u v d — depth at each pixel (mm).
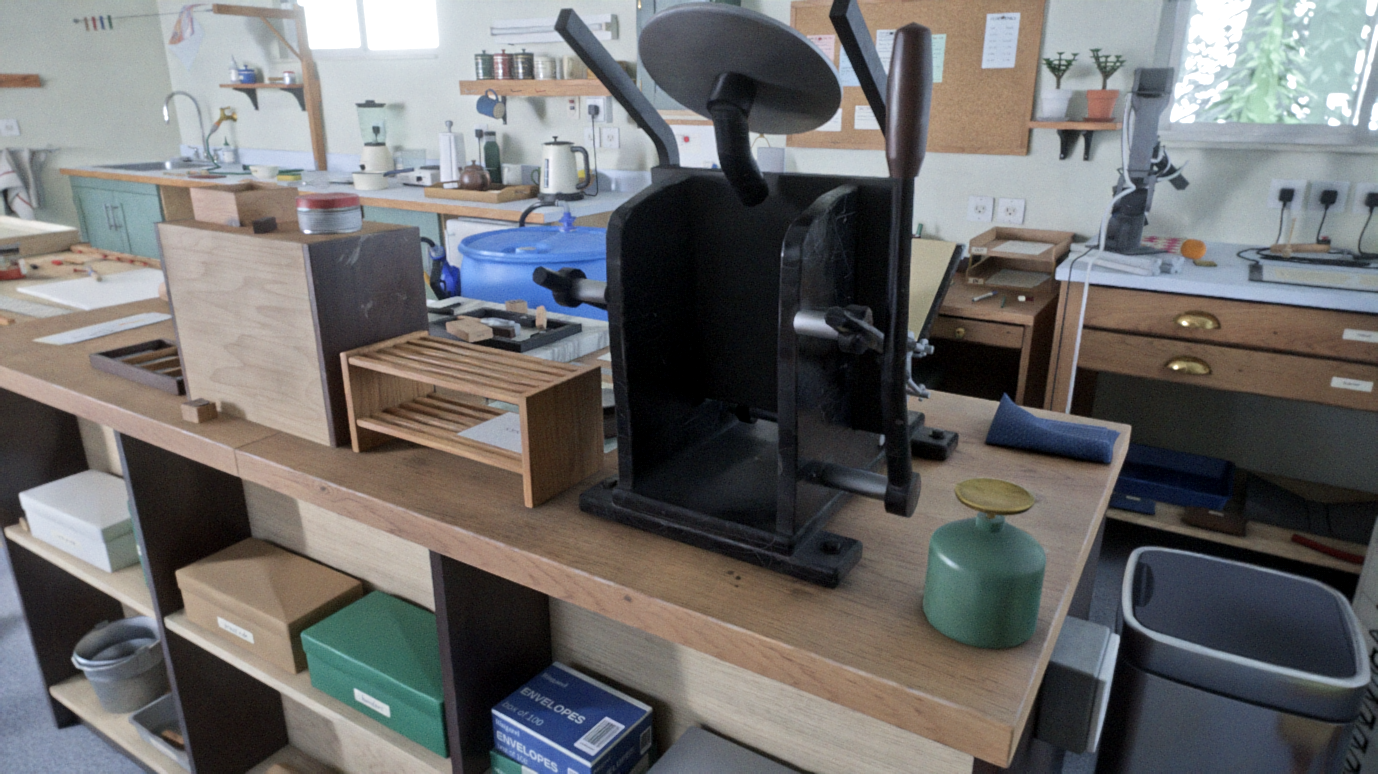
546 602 1160
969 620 708
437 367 1017
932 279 1058
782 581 809
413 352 1091
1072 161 2762
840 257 789
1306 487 2575
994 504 702
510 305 1631
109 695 1747
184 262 1178
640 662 1102
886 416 750
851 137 3105
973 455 1087
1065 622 874
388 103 4318
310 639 1229
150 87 5157
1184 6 2544
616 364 859
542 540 882
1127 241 2210
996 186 2904
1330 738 1046
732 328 945
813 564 797
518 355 1063
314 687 1267
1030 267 2885
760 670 738
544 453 948
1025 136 2795
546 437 946
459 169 3586
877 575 819
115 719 1756
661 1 3168
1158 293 2154
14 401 1705
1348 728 1044
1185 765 1133
